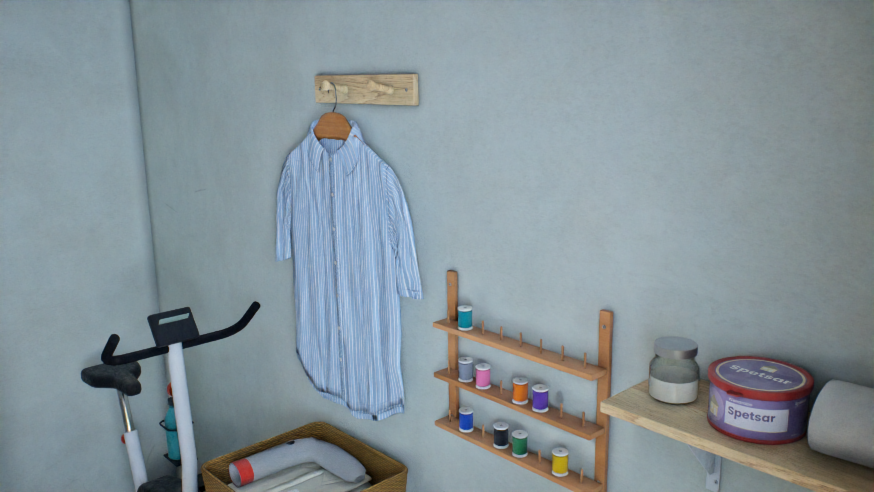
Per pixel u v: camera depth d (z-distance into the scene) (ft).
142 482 8.901
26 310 9.202
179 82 8.743
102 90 9.403
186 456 7.620
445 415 6.111
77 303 9.591
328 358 6.911
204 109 8.383
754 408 3.542
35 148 8.998
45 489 9.664
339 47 6.377
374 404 6.437
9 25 8.619
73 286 9.528
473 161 5.421
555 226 4.960
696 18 4.018
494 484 5.804
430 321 6.062
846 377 3.735
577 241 4.846
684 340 4.084
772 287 3.945
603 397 4.830
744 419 3.577
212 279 8.916
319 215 6.627
